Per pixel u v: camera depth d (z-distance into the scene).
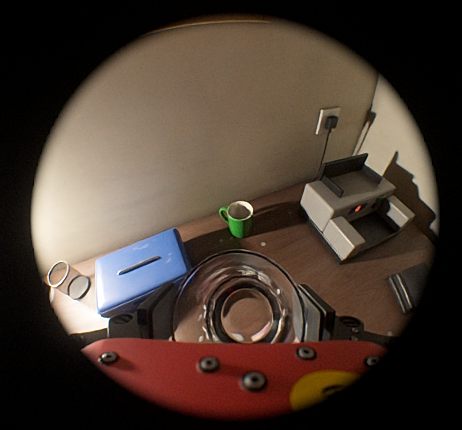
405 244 0.515
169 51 0.295
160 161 0.445
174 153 0.447
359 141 0.711
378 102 0.565
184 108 0.383
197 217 0.639
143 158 0.422
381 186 0.513
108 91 0.298
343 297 0.434
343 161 0.511
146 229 0.579
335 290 0.448
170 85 0.339
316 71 0.434
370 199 0.492
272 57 0.373
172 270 0.428
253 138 0.511
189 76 0.342
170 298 0.105
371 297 0.425
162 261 0.445
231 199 0.647
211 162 0.509
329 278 0.471
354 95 0.537
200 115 0.408
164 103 0.359
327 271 0.485
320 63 0.420
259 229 0.596
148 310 0.080
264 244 0.556
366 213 0.556
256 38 0.332
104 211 0.470
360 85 0.515
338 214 0.481
